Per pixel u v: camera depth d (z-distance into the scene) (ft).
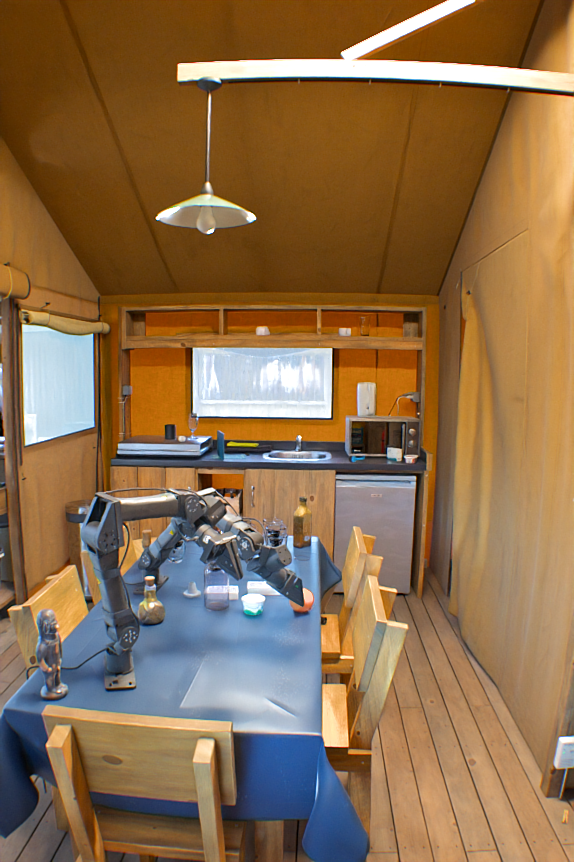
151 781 3.784
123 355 14.509
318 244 12.712
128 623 4.799
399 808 6.471
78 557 12.738
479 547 10.522
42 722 4.147
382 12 7.079
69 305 13.255
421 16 5.399
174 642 5.521
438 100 8.552
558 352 7.212
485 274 10.441
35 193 11.040
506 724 8.147
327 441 15.046
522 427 8.585
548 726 6.846
